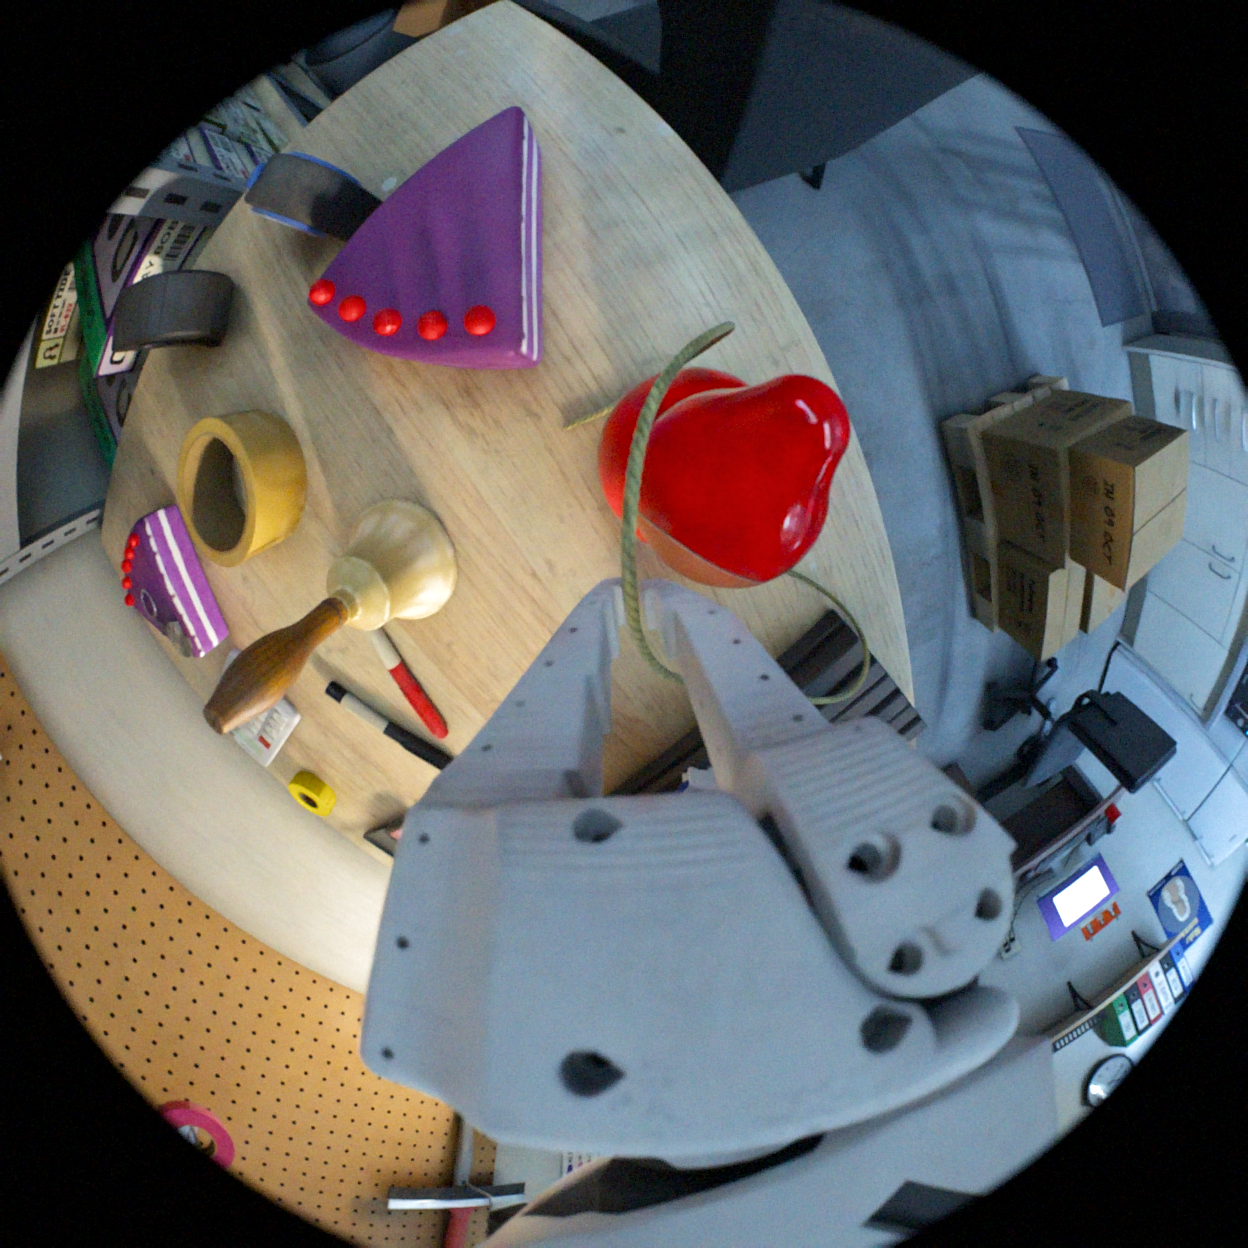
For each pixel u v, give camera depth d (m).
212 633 0.236
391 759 0.329
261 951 0.231
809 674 0.223
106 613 0.209
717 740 0.062
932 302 0.674
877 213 0.553
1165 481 0.287
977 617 1.175
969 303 0.642
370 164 0.091
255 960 0.218
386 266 0.103
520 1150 0.269
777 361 0.167
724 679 0.062
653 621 0.094
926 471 0.951
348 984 0.310
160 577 0.180
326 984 0.273
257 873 0.297
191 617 0.213
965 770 1.690
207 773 0.295
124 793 0.178
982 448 0.777
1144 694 0.956
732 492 0.079
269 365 0.154
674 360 0.082
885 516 1.038
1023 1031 0.594
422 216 0.092
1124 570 0.427
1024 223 0.383
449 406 0.182
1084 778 1.144
